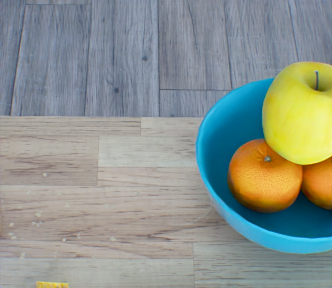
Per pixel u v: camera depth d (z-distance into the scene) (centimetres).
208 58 190.5
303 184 69.3
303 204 72.9
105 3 201.7
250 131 76.3
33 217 72.1
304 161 66.4
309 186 68.4
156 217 72.5
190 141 78.1
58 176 75.0
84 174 75.3
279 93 64.8
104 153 76.9
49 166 75.7
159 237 71.2
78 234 71.1
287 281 68.7
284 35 196.3
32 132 78.2
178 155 77.0
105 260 69.6
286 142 65.3
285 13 201.3
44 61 188.5
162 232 71.5
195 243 70.9
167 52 191.4
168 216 72.6
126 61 189.2
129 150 77.2
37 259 69.4
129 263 69.5
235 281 68.6
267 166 67.0
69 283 68.1
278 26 198.2
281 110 64.6
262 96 75.4
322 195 67.9
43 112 178.7
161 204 73.4
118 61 189.1
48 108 179.4
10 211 72.4
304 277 69.0
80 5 201.0
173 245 70.7
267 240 65.6
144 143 77.8
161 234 71.4
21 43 192.1
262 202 67.2
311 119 63.6
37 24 196.3
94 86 183.9
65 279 68.3
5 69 186.6
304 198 73.3
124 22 197.5
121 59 189.5
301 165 69.4
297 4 203.6
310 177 68.1
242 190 67.2
